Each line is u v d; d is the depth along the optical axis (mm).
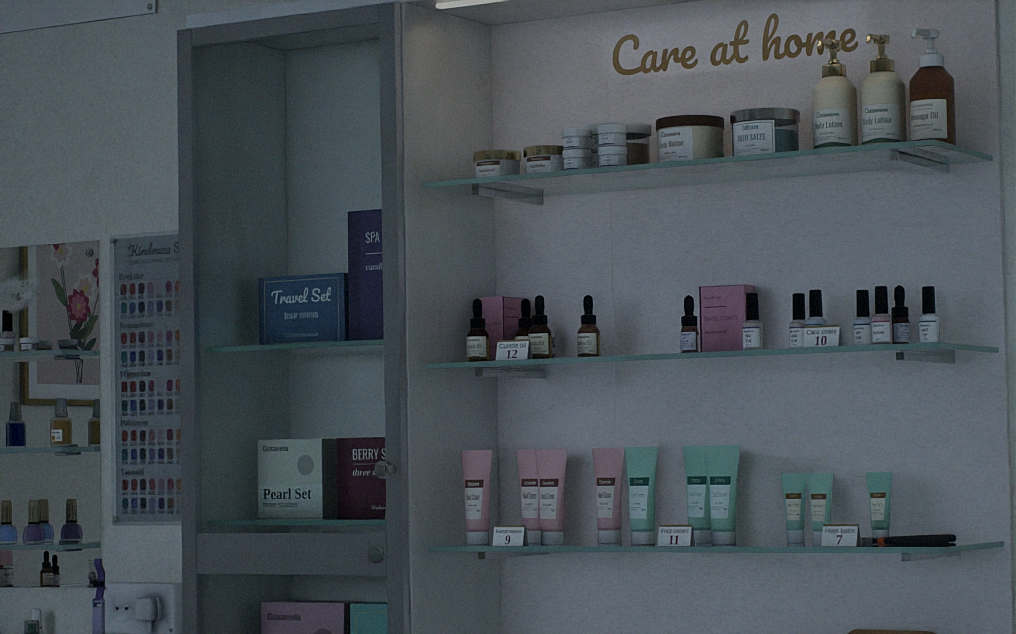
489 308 3653
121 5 4155
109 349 4147
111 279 4151
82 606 4152
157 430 4084
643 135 3568
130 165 4141
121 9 4155
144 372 4102
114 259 4144
